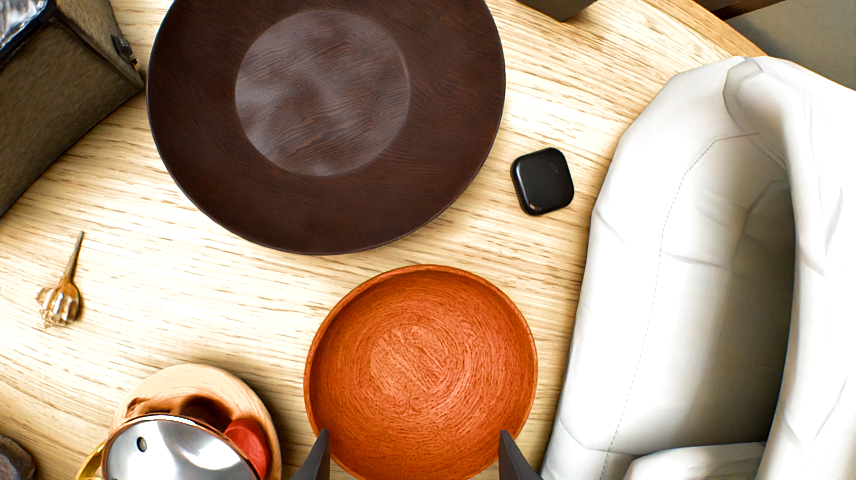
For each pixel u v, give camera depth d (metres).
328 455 0.205
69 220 0.253
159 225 0.267
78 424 0.261
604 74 0.317
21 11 0.113
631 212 0.270
